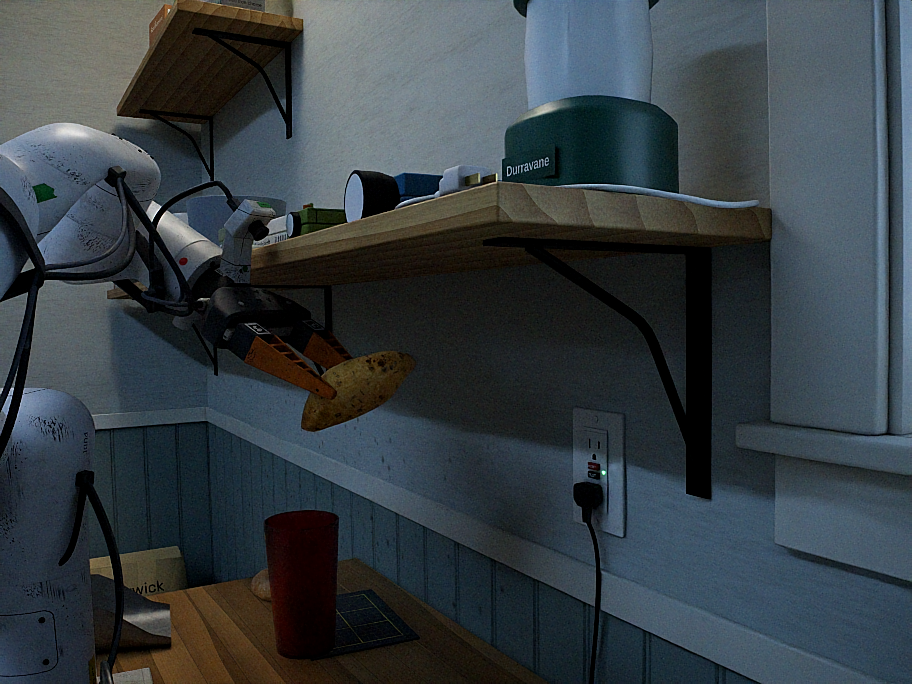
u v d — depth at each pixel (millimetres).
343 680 802
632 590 673
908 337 472
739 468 580
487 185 415
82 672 650
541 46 513
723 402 591
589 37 495
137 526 1970
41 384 1843
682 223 481
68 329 1872
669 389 589
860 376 476
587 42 496
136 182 673
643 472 669
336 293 1252
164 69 1532
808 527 515
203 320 681
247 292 724
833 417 494
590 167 484
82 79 1869
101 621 850
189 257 718
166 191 1986
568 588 751
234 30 1332
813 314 504
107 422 1918
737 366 579
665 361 586
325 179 1277
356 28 1152
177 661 847
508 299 835
